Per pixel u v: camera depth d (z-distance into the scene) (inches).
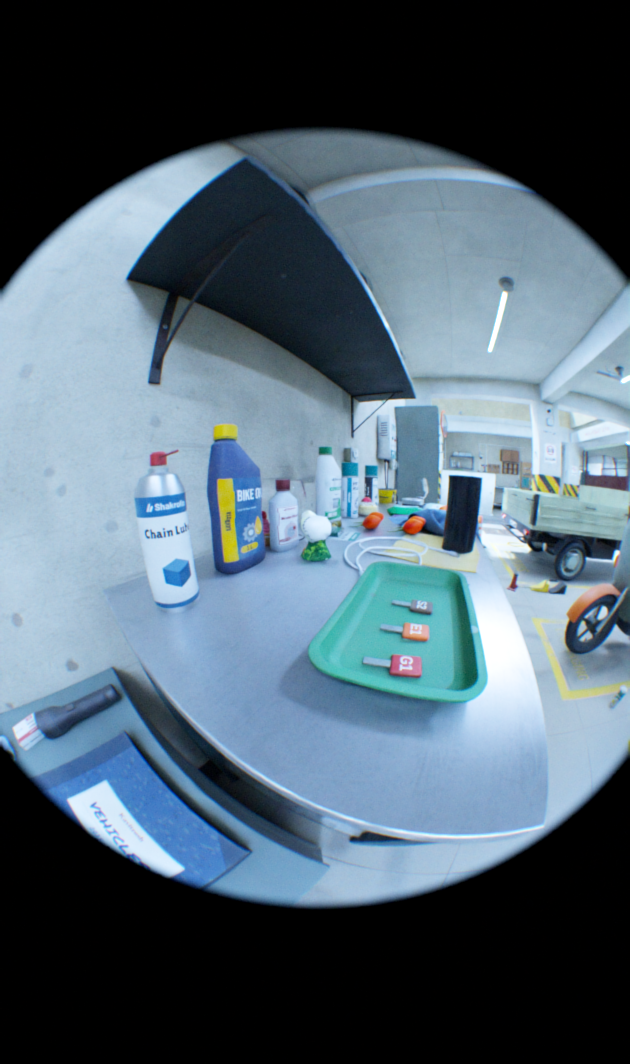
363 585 11.19
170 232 3.86
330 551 18.76
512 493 91.04
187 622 8.69
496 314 45.38
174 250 5.56
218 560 13.82
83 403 7.76
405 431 78.78
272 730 4.29
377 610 10.02
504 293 32.40
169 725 12.83
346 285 12.03
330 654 7.10
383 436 58.63
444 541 17.90
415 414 75.52
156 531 8.27
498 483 259.78
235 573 14.17
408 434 78.46
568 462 151.46
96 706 5.54
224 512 13.15
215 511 13.17
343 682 6.13
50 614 6.44
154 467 13.32
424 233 21.94
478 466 271.20
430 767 2.79
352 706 5.16
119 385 9.60
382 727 4.32
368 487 40.65
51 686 4.77
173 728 13.10
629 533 18.12
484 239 15.91
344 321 17.46
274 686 5.91
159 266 6.44
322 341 21.65
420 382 124.05
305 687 5.94
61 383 5.92
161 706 12.70
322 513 26.42
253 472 14.65
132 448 11.59
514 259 17.17
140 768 3.55
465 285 37.45
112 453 10.38
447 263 30.71
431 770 2.70
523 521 75.76
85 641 8.38
